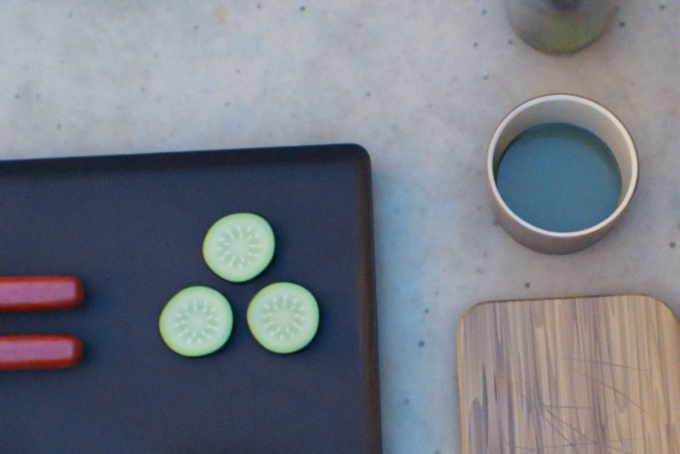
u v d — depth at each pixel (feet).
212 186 2.226
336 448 2.122
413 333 2.177
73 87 2.271
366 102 2.274
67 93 2.268
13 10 2.304
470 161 2.251
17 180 2.212
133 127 2.256
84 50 2.288
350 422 2.133
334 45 2.299
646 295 2.142
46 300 2.111
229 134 2.256
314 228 2.211
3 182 2.212
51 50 2.287
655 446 2.080
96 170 2.209
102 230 2.204
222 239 2.180
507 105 2.277
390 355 2.167
